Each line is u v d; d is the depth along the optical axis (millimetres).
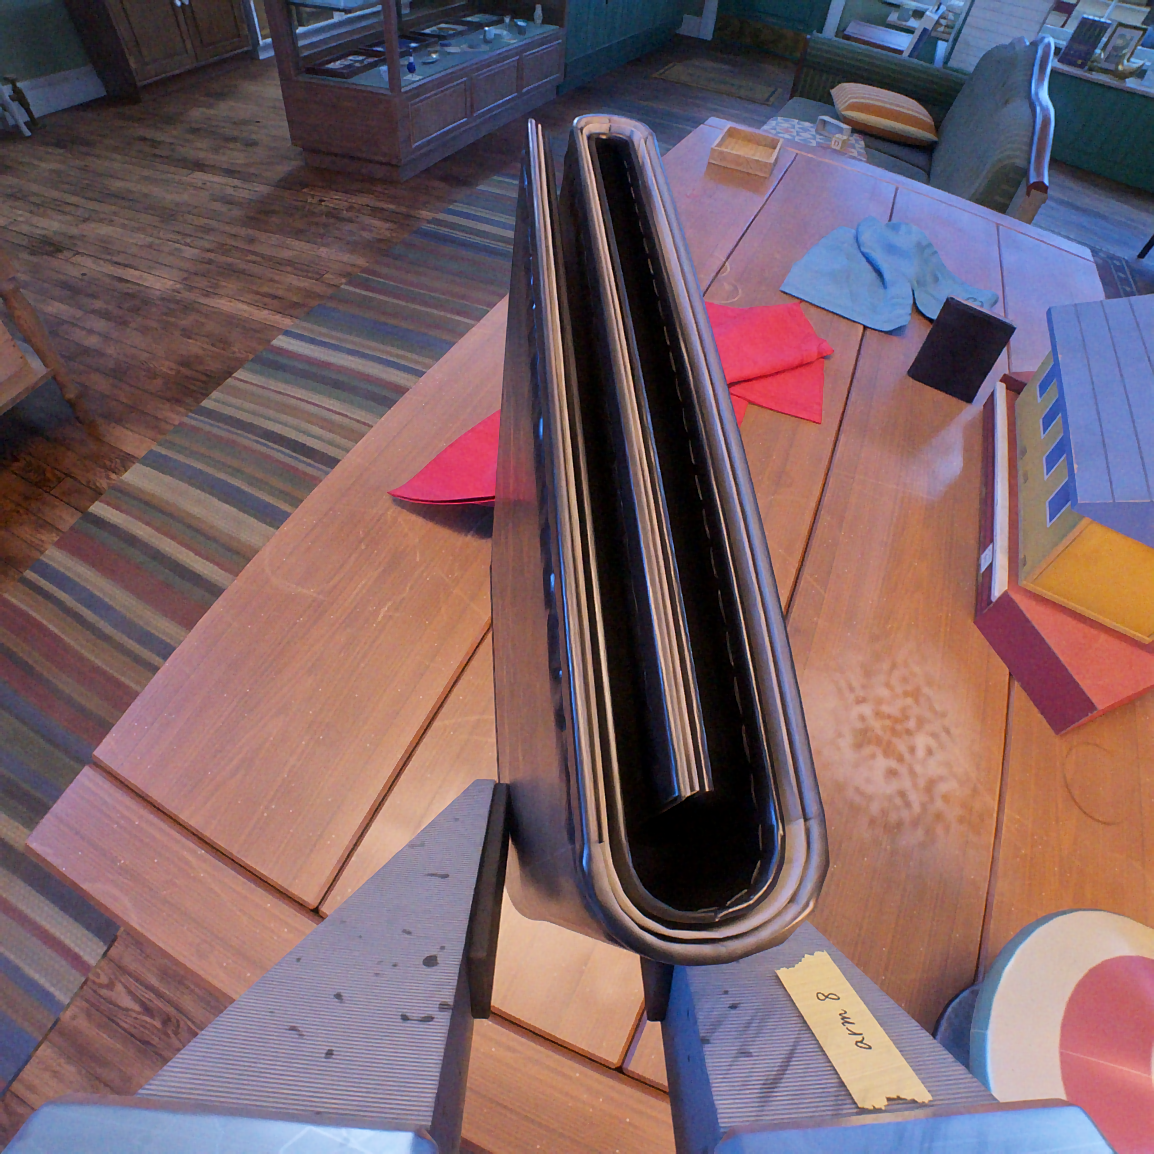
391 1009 51
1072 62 3580
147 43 2901
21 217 2227
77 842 353
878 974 355
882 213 978
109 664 1200
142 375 1707
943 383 686
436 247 2179
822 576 526
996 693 476
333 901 357
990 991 269
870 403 665
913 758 440
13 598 1257
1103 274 2778
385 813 390
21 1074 809
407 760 417
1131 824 419
